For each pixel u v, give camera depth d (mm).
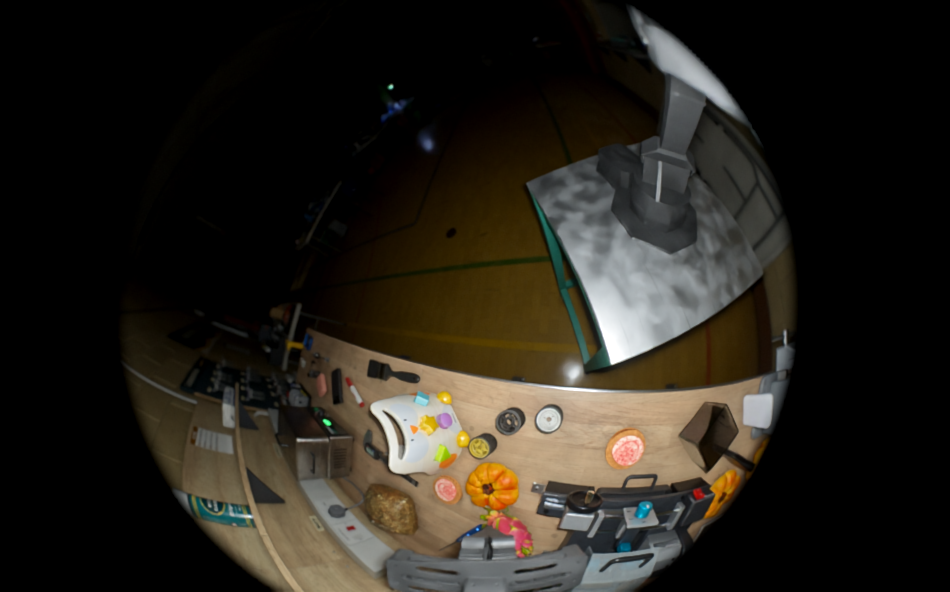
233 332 2162
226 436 342
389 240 2519
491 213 1720
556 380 1017
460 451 349
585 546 111
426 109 5144
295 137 9503
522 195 1603
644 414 207
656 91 571
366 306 2274
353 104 13015
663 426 175
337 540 214
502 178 1815
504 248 1518
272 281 10143
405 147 4091
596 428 246
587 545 111
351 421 556
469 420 372
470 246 1712
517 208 1583
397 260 2238
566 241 362
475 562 58
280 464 431
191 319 1273
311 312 3420
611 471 196
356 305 2420
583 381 932
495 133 2244
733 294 125
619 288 280
